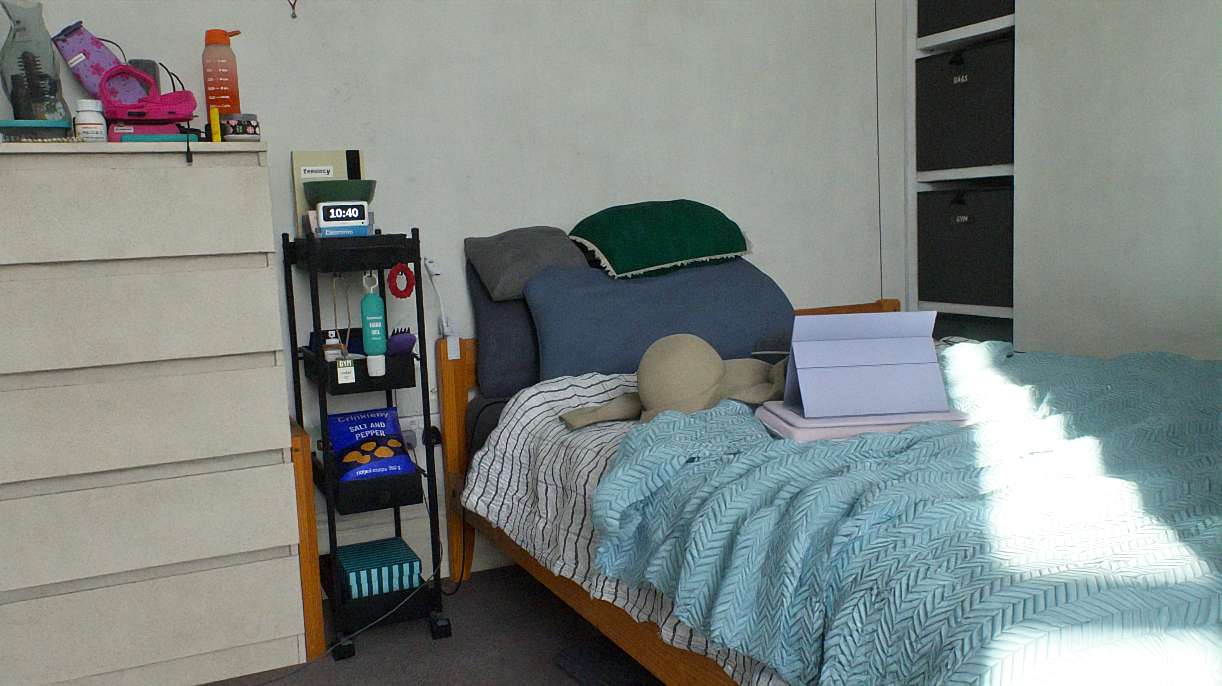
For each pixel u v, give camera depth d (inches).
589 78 115.21
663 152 119.69
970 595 43.22
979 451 60.25
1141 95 102.82
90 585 85.09
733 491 57.97
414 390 110.23
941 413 71.18
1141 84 102.72
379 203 107.04
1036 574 43.73
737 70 122.69
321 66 103.57
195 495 85.56
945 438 62.45
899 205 134.03
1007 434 66.02
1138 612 41.86
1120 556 46.98
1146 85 102.25
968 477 55.84
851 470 55.82
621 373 101.01
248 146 85.70
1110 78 105.77
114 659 85.00
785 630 51.55
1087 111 108.53
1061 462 59.00
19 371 80.45
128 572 86.16
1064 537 49.52
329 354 93.78
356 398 107.81
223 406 86.14
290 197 103.44
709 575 56.60
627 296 104.27
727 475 60.99
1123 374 90.69
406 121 107.44
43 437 81.01
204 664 88.57
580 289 103.99
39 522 81.14
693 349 79.21
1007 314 122.04
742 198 124.48
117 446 83.17
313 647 92.14
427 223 109.24
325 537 106.96
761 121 124.62
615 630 72.98
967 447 60.32
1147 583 43.86
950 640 42.25
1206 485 54.43
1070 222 111.59
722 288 108.11
